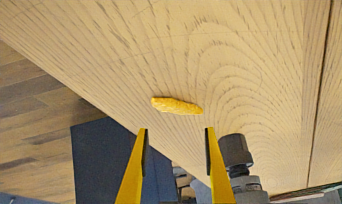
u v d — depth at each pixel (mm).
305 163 572
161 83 256
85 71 226
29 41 191
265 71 265
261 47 234
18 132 2420
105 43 203
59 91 2016
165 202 172
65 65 216
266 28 215
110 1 173
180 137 366
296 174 643
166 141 370
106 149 2354
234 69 255
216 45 223
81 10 176
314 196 827
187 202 5723
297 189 802
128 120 306
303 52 249
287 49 242
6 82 1848
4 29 179
